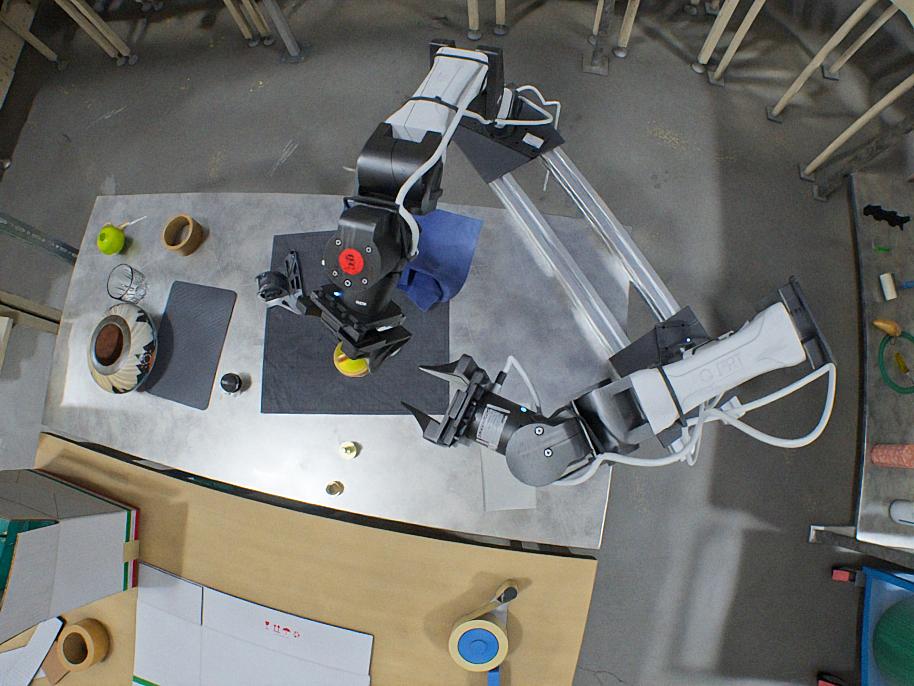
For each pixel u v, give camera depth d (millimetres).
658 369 467
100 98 2256
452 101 497
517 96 858
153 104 2191
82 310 1051
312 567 905
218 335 999
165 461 965
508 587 820
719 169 1866
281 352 981
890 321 1416
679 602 1596
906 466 1240
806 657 1495
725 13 1580
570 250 971
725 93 1930
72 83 2309
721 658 1534
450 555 890
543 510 892
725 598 1579
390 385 952
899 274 1489
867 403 1424
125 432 984
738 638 1542
